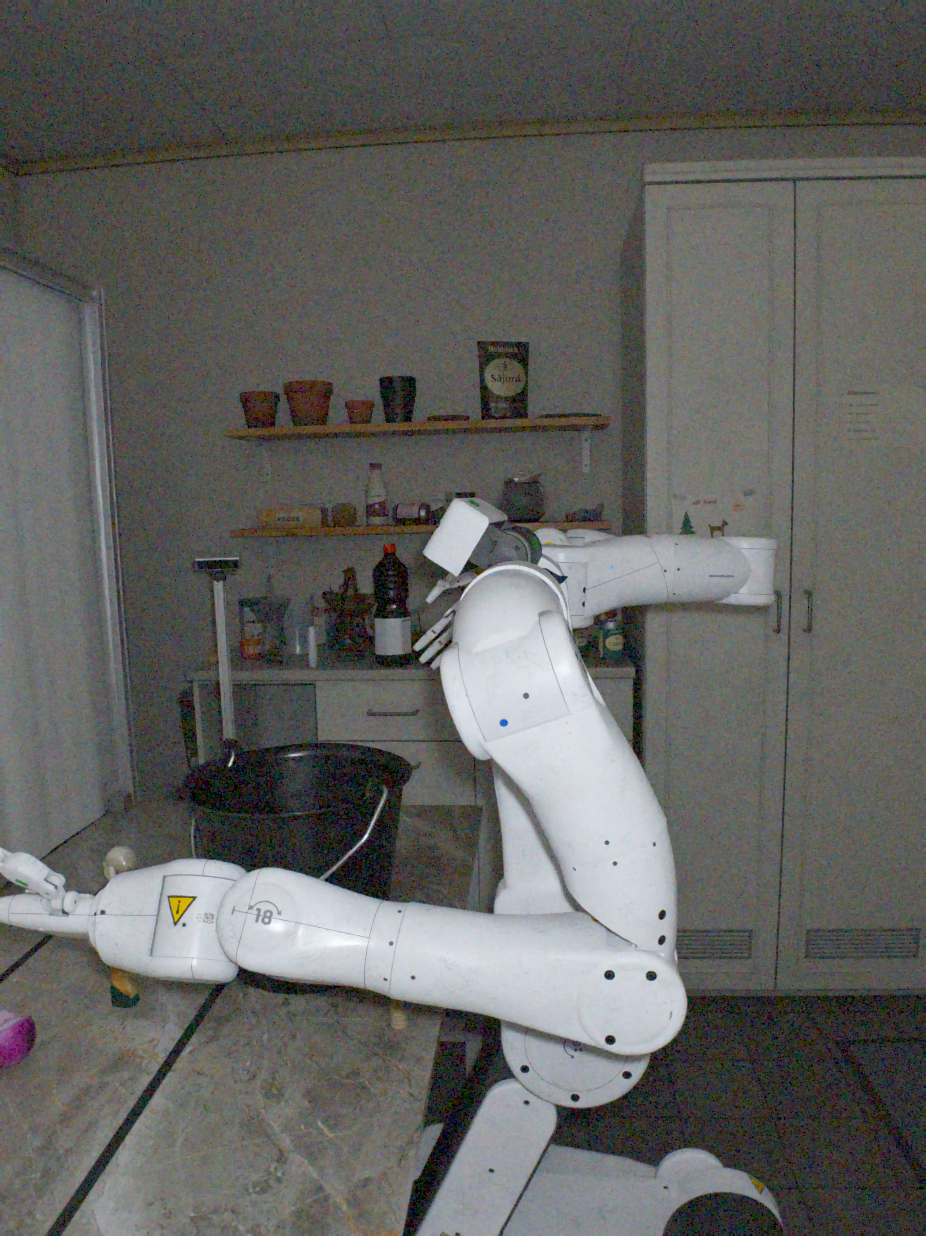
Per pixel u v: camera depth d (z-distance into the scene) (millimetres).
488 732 643
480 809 1751
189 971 679
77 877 1451
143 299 2694
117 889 719
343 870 1060
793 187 1949
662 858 650
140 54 2059
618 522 2670
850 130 2457
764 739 2126
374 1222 723
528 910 845
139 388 2734
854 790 2129
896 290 1961
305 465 2725
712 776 2153
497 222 2577
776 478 2042
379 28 1992
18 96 2232
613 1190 1065
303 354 2678
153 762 2905
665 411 2042
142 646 2851
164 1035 1001
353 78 2236
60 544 1617
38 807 1529
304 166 2599
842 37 2042
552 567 956
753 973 2216
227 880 724
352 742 2300
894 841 2138
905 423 1999
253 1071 934
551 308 2599
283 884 695
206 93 2284
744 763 2142
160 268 2676
